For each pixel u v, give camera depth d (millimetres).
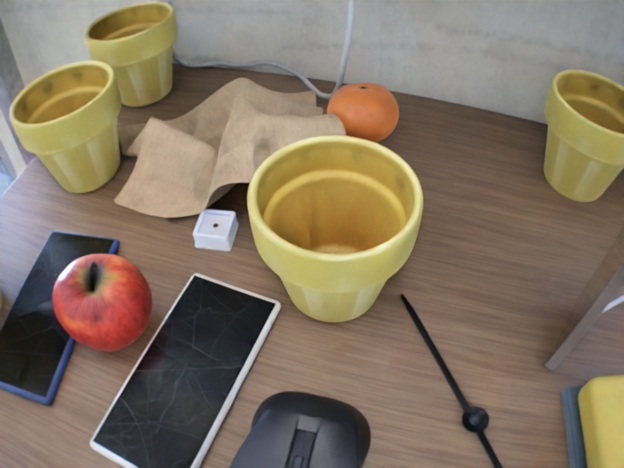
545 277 351
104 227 392
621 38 394
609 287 221
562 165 387
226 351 307
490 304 337
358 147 312
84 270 289
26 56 655
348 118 426
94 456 262
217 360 303
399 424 280
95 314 274
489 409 283
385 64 517
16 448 260
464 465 259
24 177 441
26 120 384
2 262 367
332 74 548
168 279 356
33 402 284
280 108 431
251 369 308
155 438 266
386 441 273
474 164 439
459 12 444
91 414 282
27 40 628
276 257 263
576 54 428
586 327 247
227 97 484
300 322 331
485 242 376
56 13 577
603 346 306
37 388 283
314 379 303
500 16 431
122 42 431
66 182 405
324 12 490
